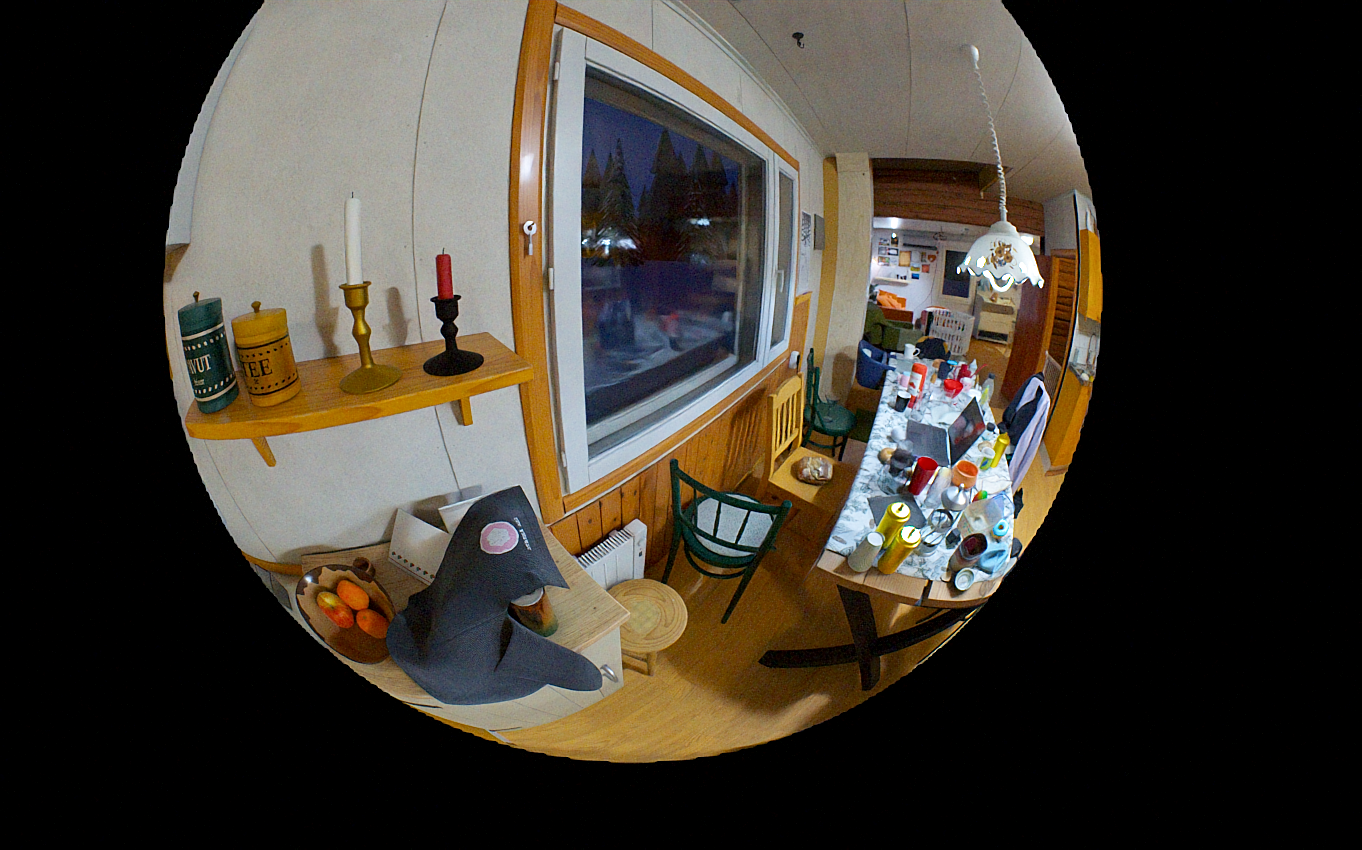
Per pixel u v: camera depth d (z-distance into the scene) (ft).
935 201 7.720
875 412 7.686
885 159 8.095
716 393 3.878
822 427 5.138
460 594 0.761
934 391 4.181
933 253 16.057
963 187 6.688
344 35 0.781
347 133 1.014
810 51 2.998
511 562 1.001
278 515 0.636
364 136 1.088
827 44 2.726
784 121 5.015
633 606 2.146
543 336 2.024
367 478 1.213
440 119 1.368
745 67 3.698
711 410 3.928
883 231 18.937
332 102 0.895
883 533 1.622
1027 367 4.585
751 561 2.523
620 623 1.031
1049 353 3.704
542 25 1.599
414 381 1.012
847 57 2.860
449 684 0.341
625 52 2.164
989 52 1.035
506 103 1.624
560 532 2.286
